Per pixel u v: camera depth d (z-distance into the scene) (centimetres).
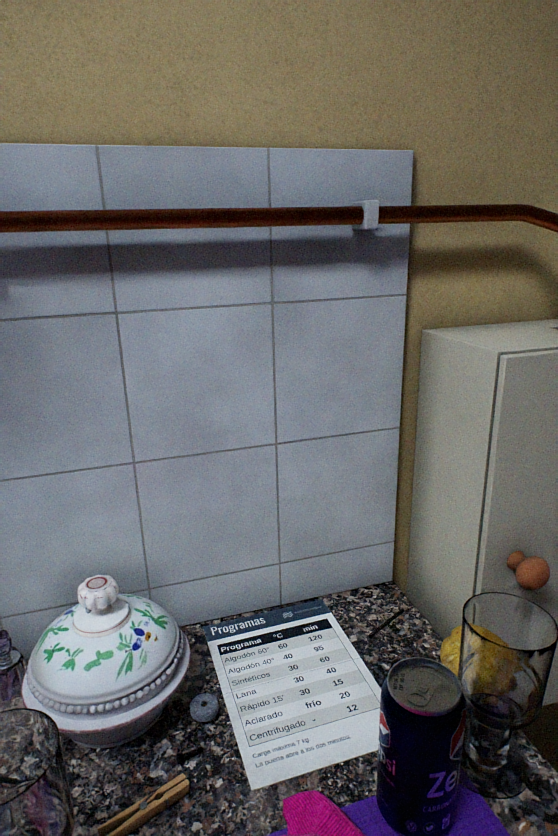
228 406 57.5
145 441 56.0
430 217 54.6
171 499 58.8
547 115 59.2
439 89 55.0
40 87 45.3
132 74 47.0
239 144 51.1
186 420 56.6
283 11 48.8
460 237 60.5
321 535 65.9
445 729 37.3
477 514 56.4
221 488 60.1
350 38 51.1
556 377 52.1
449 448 59.9
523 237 62.8
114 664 46.6
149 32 46.4
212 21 47.5
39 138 46.4
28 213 44.6
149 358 53.6
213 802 44.4
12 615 57.5
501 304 64.7
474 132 57.4
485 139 57.9
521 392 51.4
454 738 37.9
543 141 59.9
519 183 60.6
